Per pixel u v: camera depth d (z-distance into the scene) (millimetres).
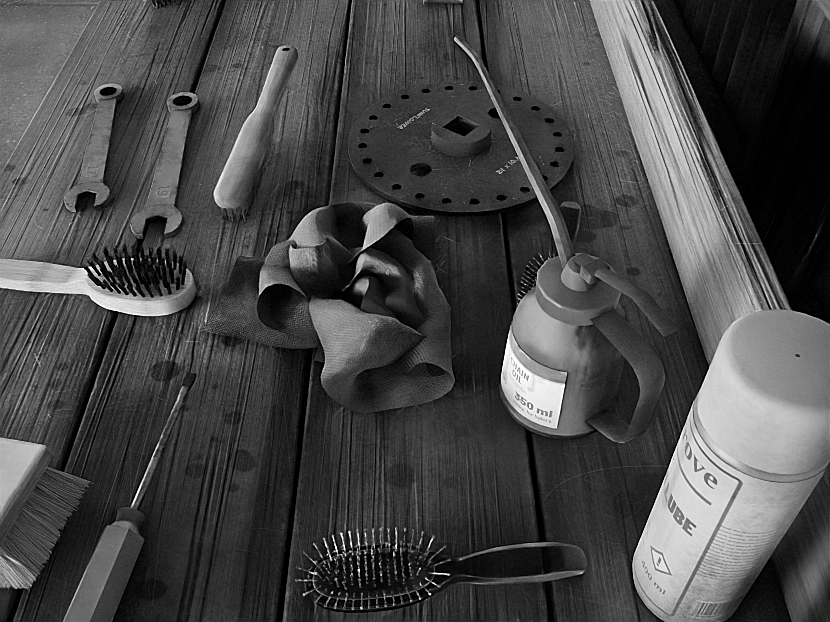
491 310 675
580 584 512
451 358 640
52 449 584
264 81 929
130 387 624
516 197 770
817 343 362
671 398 612
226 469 572
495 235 740
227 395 617
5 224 758
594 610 500
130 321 671
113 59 965
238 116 880
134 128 865
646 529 481
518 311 561
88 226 754
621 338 508
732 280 580
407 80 926
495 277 703
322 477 566
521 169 800
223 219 761
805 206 942
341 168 813
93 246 735
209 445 586
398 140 836
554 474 567
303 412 618
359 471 569
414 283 667
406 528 539
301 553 527
